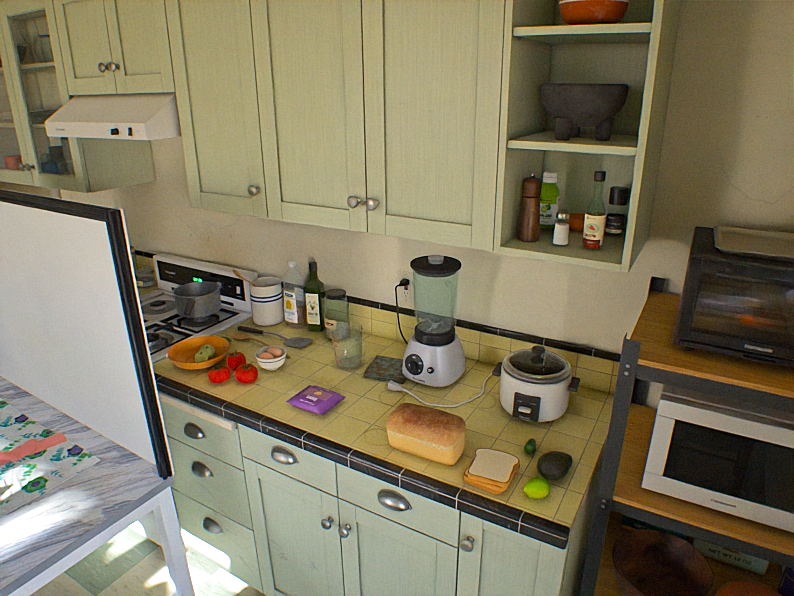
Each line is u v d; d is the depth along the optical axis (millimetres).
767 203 1314
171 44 1685
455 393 1678
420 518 1393
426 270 1588
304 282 2188
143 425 1639
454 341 1715
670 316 1335
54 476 1622
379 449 1423
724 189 1353
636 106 1376
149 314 2294
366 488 1460
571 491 1266
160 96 1786
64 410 1937
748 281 1000
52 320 1754
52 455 1717
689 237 1431
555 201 1484
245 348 1970
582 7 1157
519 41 1222
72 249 1536
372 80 1377
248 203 1733
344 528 1528
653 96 1091
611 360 1631
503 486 1244
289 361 1877
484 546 1323
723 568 1506
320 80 1463
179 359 1861
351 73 1400
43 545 1369
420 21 1273
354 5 1335
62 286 1640
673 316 1335
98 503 1520
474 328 1837
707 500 1193
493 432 1488
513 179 1346
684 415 1161
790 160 1261
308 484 1590
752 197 1327
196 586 2076
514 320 1773
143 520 2199
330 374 1792
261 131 1612
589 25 1097
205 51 1634
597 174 1261
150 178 2421
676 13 1223
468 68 1253
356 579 1618
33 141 2280
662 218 1450
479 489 1278
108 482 1604
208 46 1622
